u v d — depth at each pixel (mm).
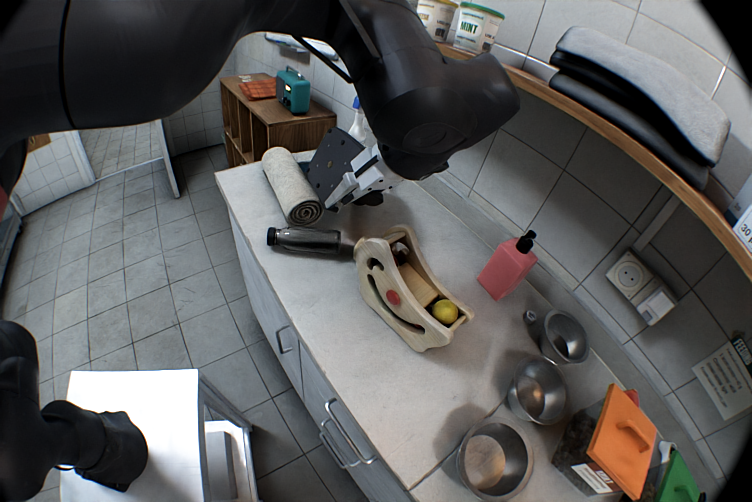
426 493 347
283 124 1060
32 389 190
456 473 372
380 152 345
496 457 390
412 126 217
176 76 100
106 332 1211
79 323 1188
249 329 1430
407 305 471
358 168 396
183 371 558
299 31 203
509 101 230
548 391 471
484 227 760
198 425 490
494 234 740
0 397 134
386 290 500
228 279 1617
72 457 226
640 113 240
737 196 188
